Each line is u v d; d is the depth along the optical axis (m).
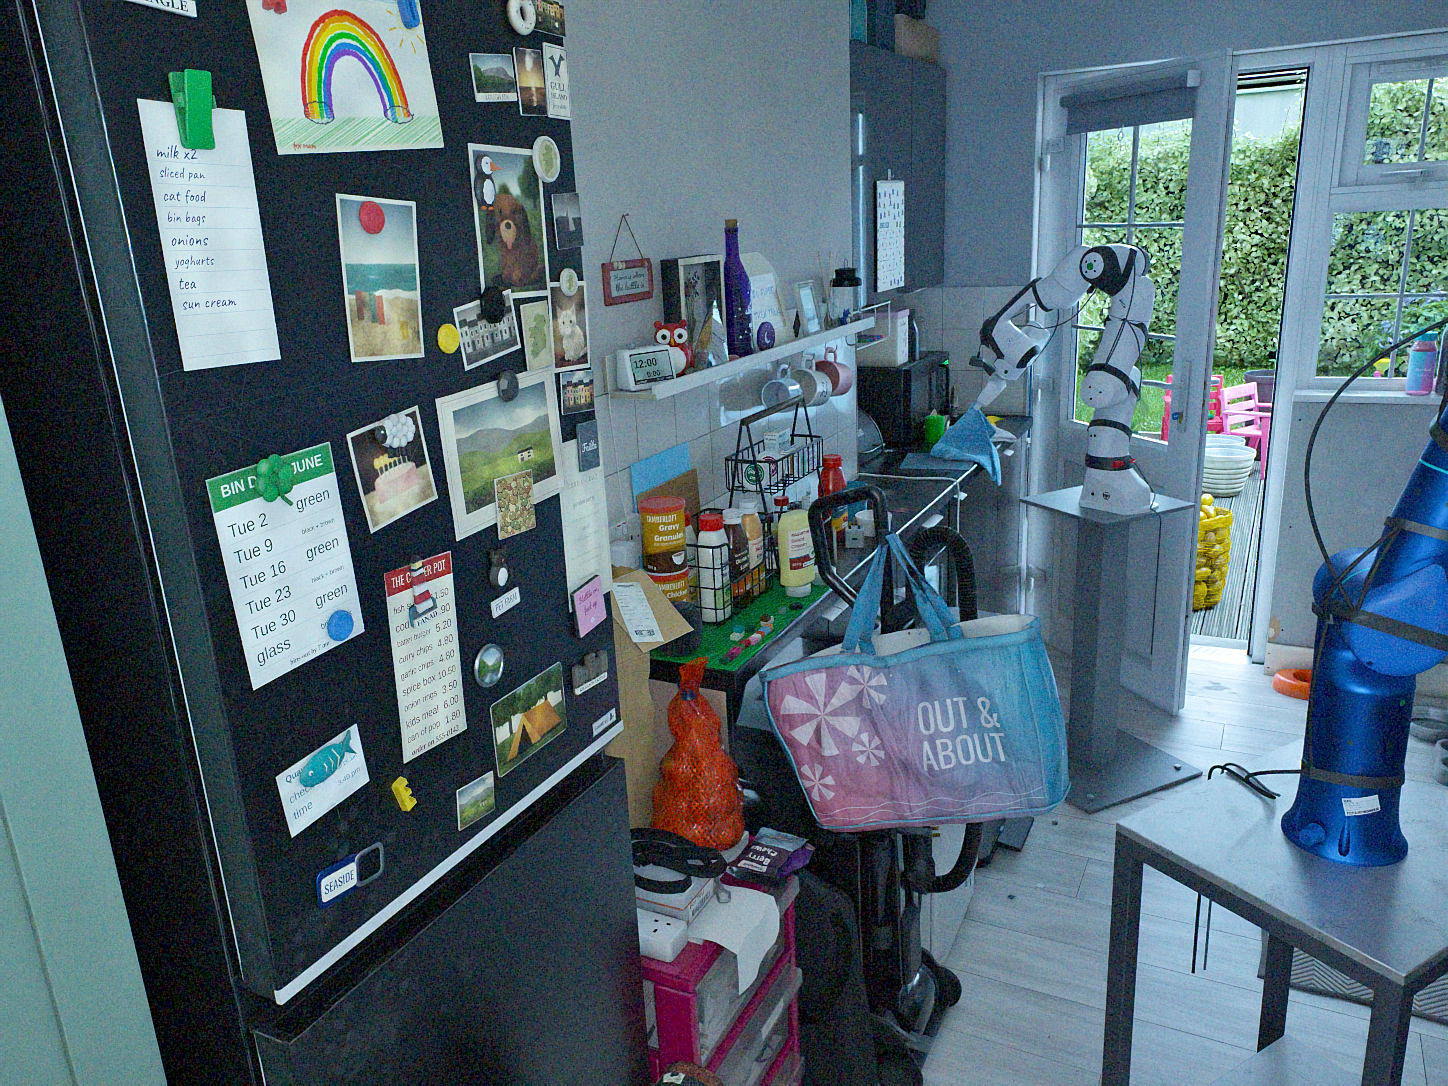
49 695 0.919
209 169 0.875
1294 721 3.604
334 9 0.970
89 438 0.909
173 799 1.005
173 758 0.987
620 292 2.064
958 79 3.877
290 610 0.985
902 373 3.638
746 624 2.175
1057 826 3.076
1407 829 1.621
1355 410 3.602
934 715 1.831
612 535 2.067
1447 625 1.373
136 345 0.850
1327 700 1.525
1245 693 3.818
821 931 2.145
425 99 1.076
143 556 0.925
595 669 1.431
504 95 1.178
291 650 0.990
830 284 2.954
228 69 0.883
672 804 1.884
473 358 1.174
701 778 1.884
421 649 1.144
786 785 2.277
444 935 1.221
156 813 1.025
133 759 1.017
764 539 2.296
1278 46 3.427
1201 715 3.676
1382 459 3.607
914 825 1.906
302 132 0.950
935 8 3.847
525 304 1.240
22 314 0.902
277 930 1.008
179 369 0.867
